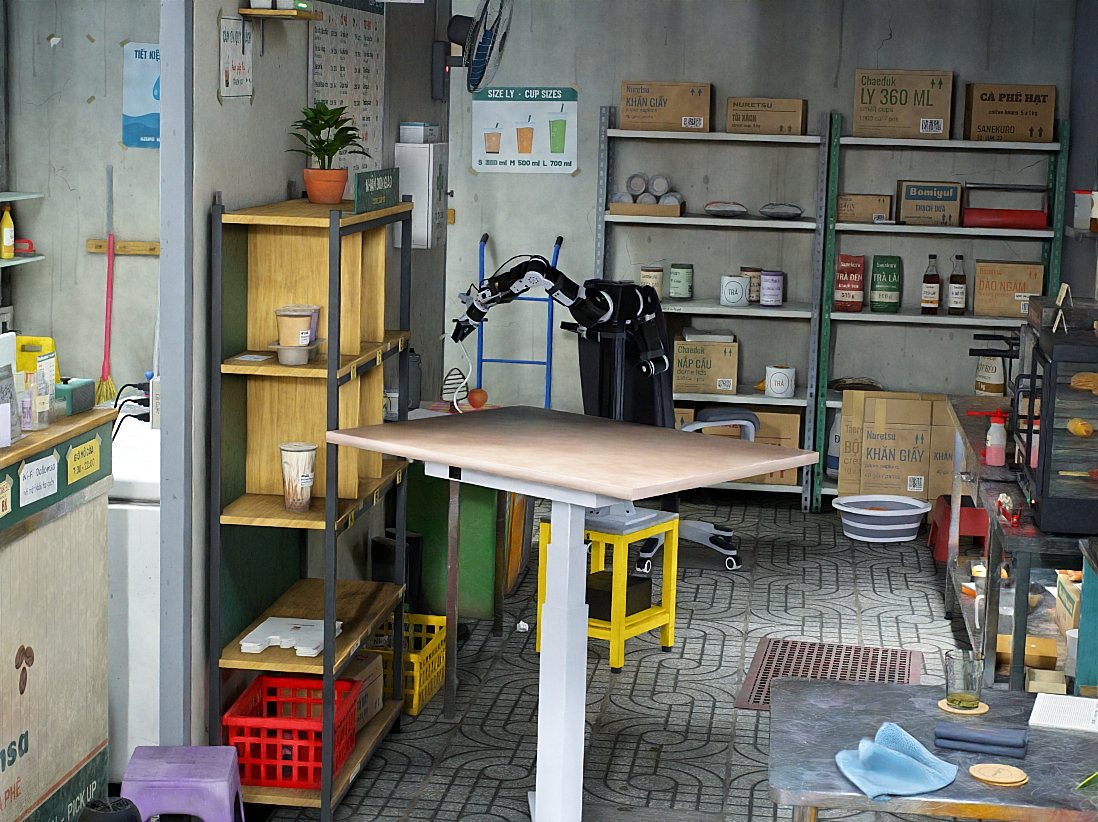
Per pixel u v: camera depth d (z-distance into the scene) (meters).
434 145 7.013
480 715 6.060
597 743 5.830
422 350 7.704
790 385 9.232
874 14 9.310
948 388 9.518
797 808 3.869
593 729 5.959
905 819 5.288
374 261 5.384
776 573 8.027
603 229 9.167
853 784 3.291
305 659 5.006
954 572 7.248
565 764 4.810
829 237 9.484
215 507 4.927
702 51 9.432
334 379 4.841
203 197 4.816
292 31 5.562
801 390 9.472
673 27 9.433
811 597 7.651
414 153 7.001
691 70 9.451
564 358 9.728
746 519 9.059
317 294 5.113
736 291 9.236
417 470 7.085
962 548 8.597
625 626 6.583
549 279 6.369
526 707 6.154
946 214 9.096
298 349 4.900
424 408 6.725
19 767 4.328
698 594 7.642
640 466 4.443
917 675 6.624
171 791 4.592
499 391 9.793
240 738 5.074
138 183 9.867
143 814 4.591
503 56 9.552
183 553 4.802
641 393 7.869
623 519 6.596
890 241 9.452
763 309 9.150
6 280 9.938
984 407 7.002
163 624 4.834
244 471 5.188
